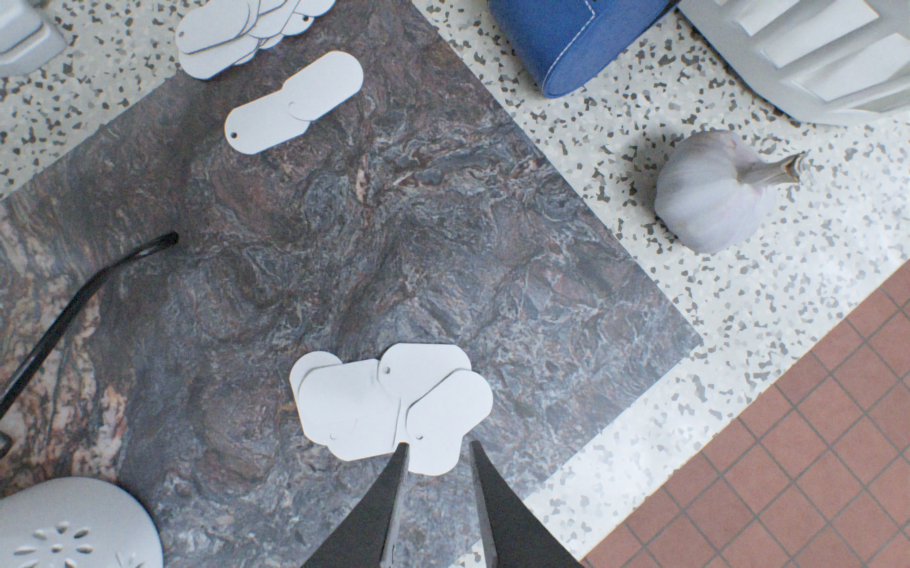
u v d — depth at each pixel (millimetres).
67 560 155
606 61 207
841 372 1119
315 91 214
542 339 208
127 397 200
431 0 223
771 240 216
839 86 222
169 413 200
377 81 217
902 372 1124
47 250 205
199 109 213
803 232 217
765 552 1073
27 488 182
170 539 195
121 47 216
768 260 215
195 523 196
